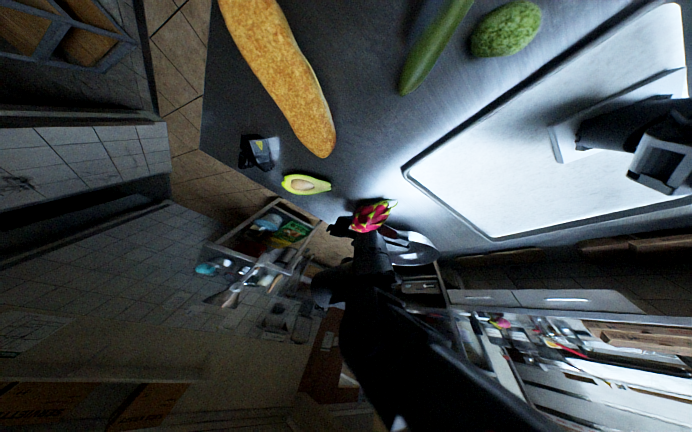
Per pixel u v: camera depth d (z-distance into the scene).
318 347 2.411
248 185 1.579
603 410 1.744
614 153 0.206
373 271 0.162
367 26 0.159
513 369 1.099
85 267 1.473
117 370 1.249
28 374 0.997
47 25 0.631
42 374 1.024
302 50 0.183
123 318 1.457
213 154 0.343
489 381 0.079
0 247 1.388
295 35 0.174
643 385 1.563
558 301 0.829
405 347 0.098
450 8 0.126
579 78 0.160
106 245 1.623
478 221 0.357
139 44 0.795
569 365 1.789
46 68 0.988
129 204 2.081
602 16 0.132
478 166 0.254
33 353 1.143
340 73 0.193
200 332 1.718
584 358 1.860
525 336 1.093
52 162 0.885
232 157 0.339
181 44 0.767
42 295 1.275
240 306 2.064
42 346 1.175
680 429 1.480
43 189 0.963
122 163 1.176
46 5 0.583
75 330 1.286
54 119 0.766
